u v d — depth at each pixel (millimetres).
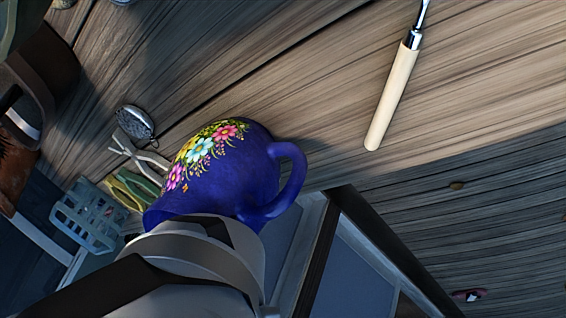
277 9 227
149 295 100
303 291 1481
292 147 274
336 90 264
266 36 247
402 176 1472
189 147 281
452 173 1350
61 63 312
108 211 645
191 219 167
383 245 1963
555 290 1755
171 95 333
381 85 246
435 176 1400
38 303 98
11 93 316
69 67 324
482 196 1382
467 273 1916
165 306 97
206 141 279
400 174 1467
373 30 215
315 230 1677
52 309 94
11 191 505
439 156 277
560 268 1559
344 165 328
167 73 311
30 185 858
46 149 576
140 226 682
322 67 253
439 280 2090
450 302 2314
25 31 91
